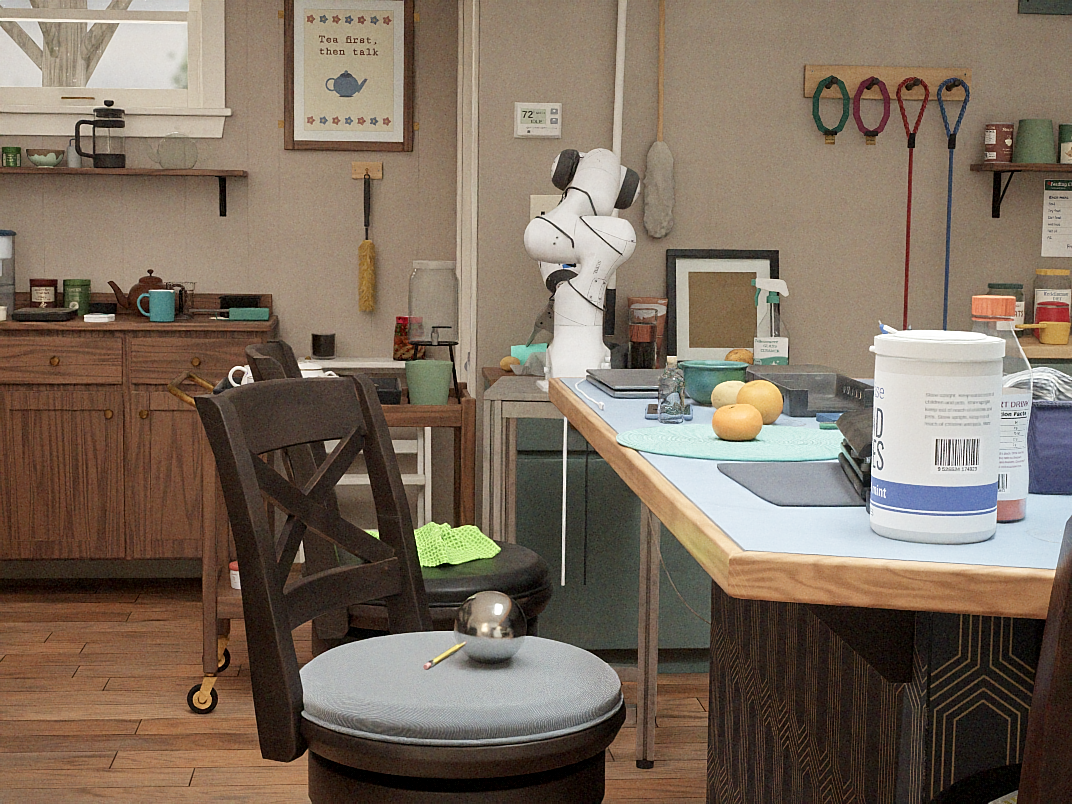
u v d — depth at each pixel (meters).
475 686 2.147
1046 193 4.970
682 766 3.940
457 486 4.668
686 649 4.687
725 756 3.263
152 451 5.401
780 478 2.094
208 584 4.250
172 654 4.861
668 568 4.637
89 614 5.320
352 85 5.737
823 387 3.017
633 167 4.860
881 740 2.264
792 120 4.885
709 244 4.903
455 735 2.055
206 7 5.663
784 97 4.876
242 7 5.690
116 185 5.717
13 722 4.205
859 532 1.772
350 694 2.120
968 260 4.974
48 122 5.660
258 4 5.694
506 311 4.873
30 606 5.415
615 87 4.793
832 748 2.505
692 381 2.872
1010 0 4.903
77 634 5.072
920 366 1.698
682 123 4.859
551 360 3.942
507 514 4.242
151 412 5.388
